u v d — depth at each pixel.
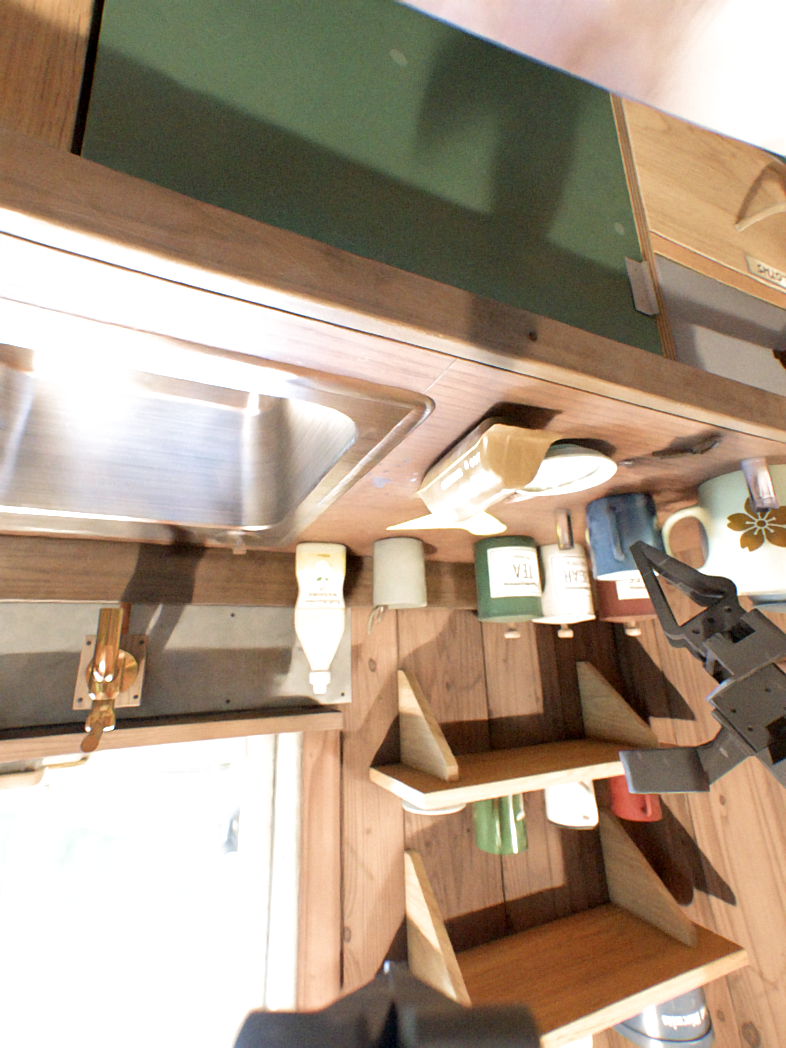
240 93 0.313
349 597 0.840
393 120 0.371
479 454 0.351
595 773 0.748
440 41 0.425
